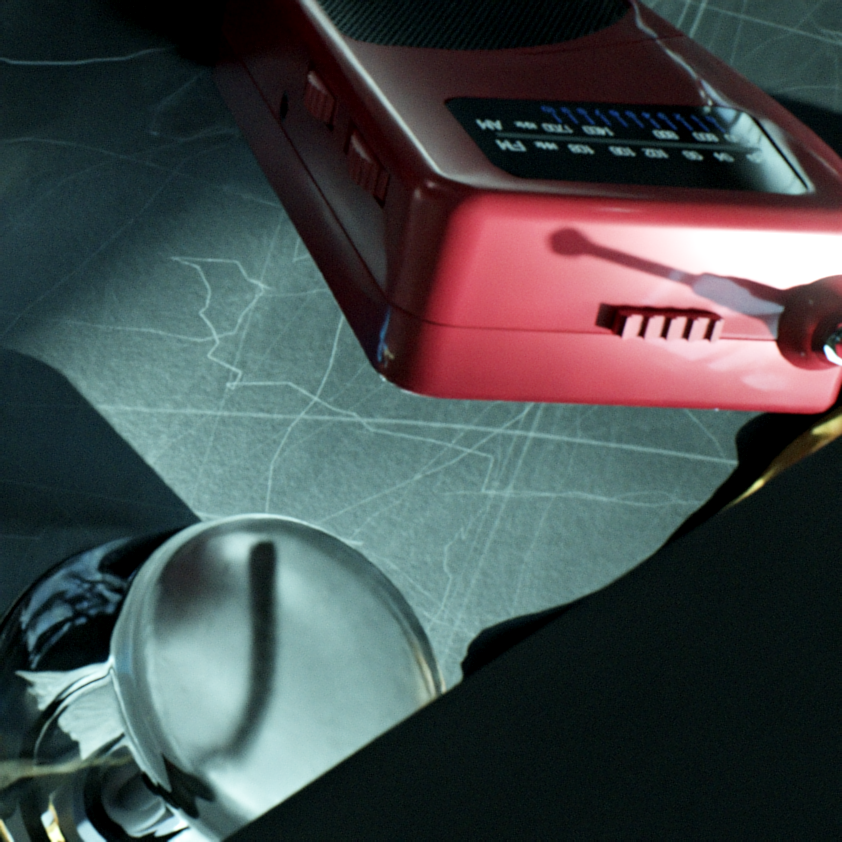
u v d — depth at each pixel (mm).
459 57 291
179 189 365
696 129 276
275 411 391
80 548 399
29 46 348
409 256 253
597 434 405
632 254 252
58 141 357
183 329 379
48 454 388
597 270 252
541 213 248
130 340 378
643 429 406
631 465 410
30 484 390
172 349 381
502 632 425
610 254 252
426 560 413
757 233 254
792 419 410
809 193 260
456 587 418
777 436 411
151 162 362
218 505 399
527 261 250
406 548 411
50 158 358
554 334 256
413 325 255
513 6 317
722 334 260
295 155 299
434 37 299
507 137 265
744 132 277
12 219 363
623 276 253
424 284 252
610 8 323
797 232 255
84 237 367
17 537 396
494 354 256
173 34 351
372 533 408
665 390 263
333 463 399
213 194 367
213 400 387
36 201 362
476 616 422
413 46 294
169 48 352
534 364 258
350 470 400
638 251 252
